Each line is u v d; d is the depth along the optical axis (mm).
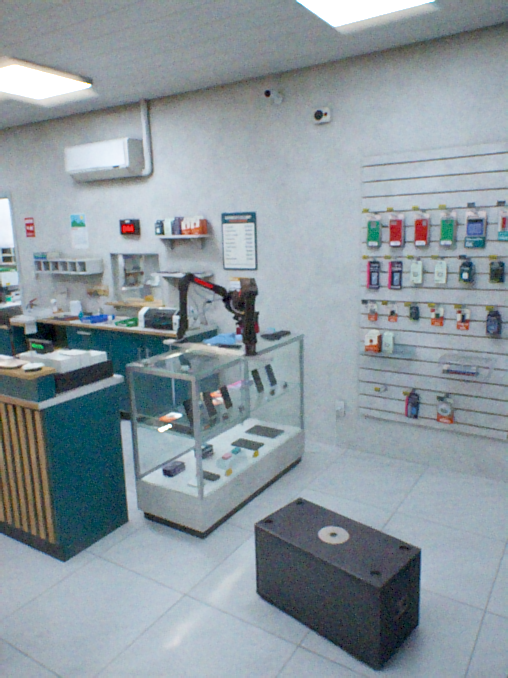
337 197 3757
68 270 5164
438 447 3711
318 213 3858
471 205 3126
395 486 3496
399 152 3473
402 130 3437
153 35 3037
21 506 2863
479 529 2990
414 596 2204
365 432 3993
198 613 2399
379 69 3443
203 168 4326
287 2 2650
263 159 4016
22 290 5936
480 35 3110
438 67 3258
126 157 4484
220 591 2536
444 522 3065
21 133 5445
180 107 4333
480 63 3136
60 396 2680
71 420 2748
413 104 3372
